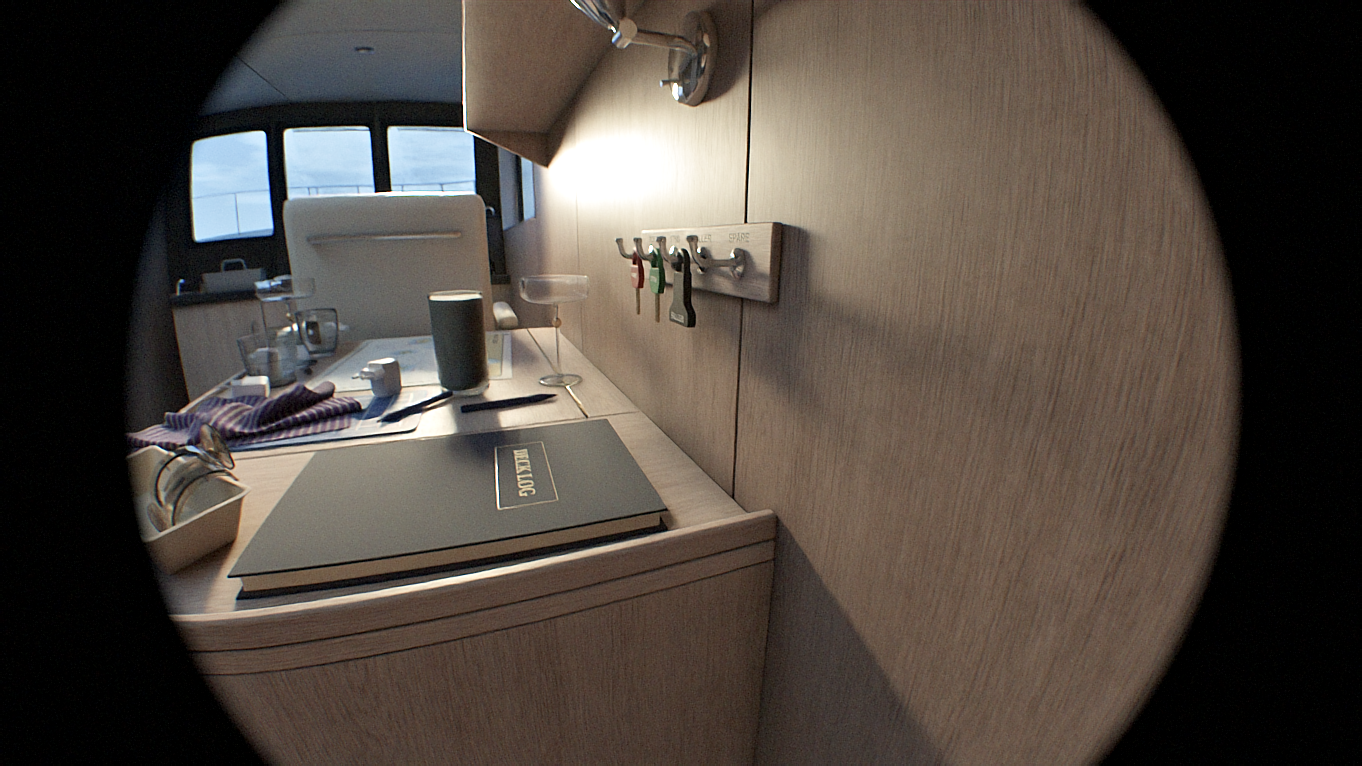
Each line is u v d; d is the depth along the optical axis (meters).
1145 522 0.142
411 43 1.803
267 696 0.242
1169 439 0.134
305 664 0.248
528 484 0.401
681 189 0.458
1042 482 0.177
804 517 0.329
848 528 0.288
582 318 0.945
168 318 2.311
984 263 0.191
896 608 0.256
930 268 0.216
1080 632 0.163
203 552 0.304
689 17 0.371
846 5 0.237
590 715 0.340
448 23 1.655
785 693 0.373
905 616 0.250
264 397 0.645
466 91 0.783
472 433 0.560
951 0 0.182
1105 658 0.153
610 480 0.410
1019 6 0.155
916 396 0.232
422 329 1.222
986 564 0.202
